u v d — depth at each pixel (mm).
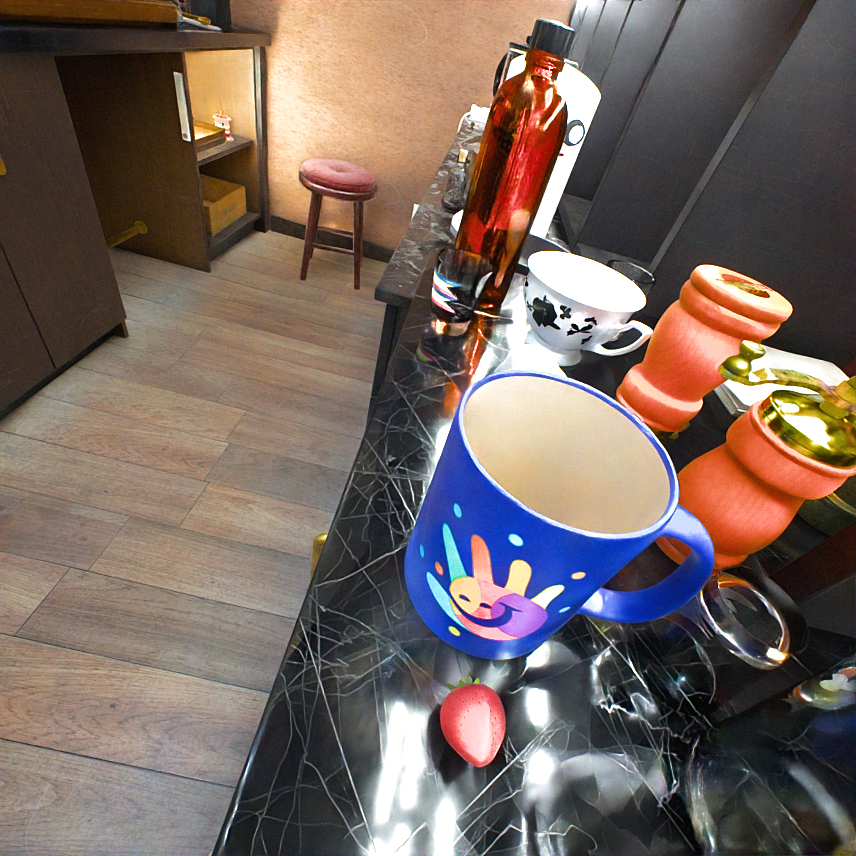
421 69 1888
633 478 174
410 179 2177
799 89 372
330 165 1929
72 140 1121
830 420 196
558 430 198
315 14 1815
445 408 311
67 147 1112
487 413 188
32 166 1036
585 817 160
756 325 233
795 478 199
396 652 186
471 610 168
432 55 1852
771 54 625
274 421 1417
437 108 1971
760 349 187
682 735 188
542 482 218
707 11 605
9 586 917
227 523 1127
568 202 1042
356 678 176
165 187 1747
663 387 276
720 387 415
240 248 2208
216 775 779
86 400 1309
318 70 1937
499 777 163
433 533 169
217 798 758
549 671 195
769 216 437
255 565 1065
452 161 1182
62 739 767
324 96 1997
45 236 1115
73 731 778
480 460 214
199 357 1557
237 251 2179
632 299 367
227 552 1073
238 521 1138
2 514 1019
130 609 937
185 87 1514
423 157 2107
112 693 828
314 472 1306
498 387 179
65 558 981
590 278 398
